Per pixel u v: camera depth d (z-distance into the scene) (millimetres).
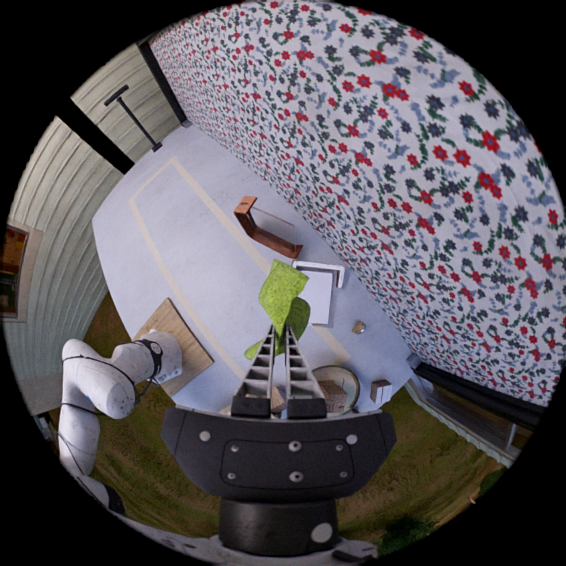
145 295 583
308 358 558
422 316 365
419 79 53
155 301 580
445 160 111
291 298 161
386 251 342
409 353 551
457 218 148
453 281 215
